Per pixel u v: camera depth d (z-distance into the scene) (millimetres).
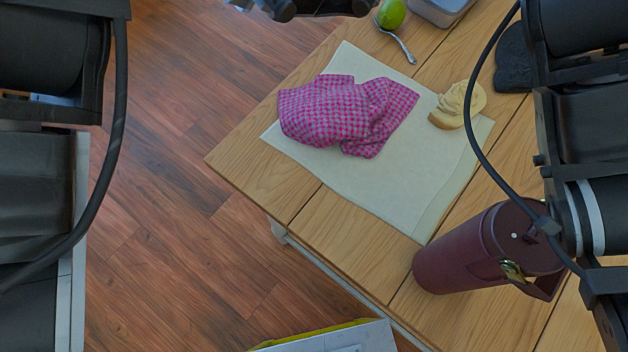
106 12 146
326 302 1265
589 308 221
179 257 1329
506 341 512
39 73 142
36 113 139
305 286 1287
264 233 1366
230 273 1305
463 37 747
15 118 134
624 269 194
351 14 248
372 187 608
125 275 1302
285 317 1245
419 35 750
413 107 674
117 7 149
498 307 531
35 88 150
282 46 1747
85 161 156
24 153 129
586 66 189
